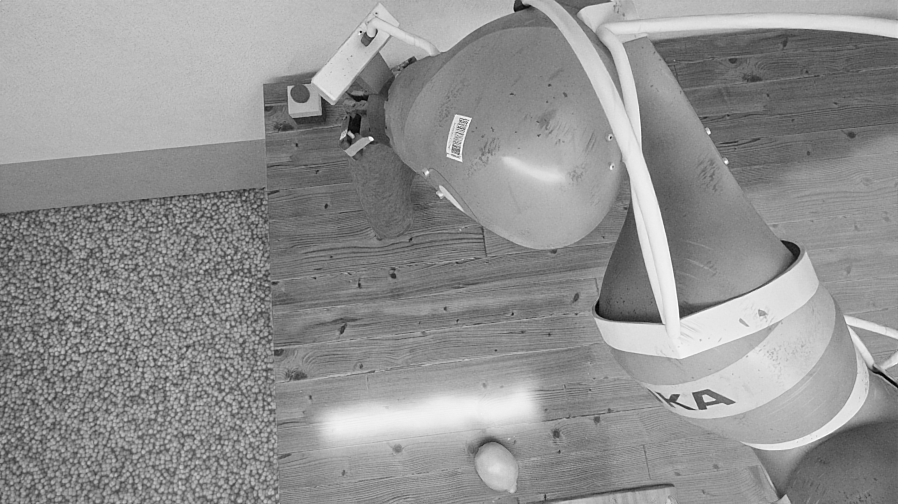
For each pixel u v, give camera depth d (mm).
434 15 918
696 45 1043
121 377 1696
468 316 922
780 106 1016
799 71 1033
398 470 866
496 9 921
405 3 875
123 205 1822
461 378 899
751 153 994
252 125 1301
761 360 242
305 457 869
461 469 867
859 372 297
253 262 1783
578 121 209
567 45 225
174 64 985
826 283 941
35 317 1735
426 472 865
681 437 881
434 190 972
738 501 860
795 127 1006
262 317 1743
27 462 1638
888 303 934
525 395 894
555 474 867
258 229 1808
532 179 212
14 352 1710
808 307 247
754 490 864
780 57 1039
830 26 210
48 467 1635
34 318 1735
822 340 245
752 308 238
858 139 1002
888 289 940
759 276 242
